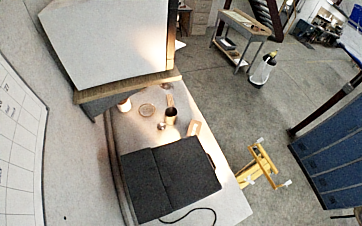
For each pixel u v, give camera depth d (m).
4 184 0.099
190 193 0.382
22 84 0.172
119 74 0.428
